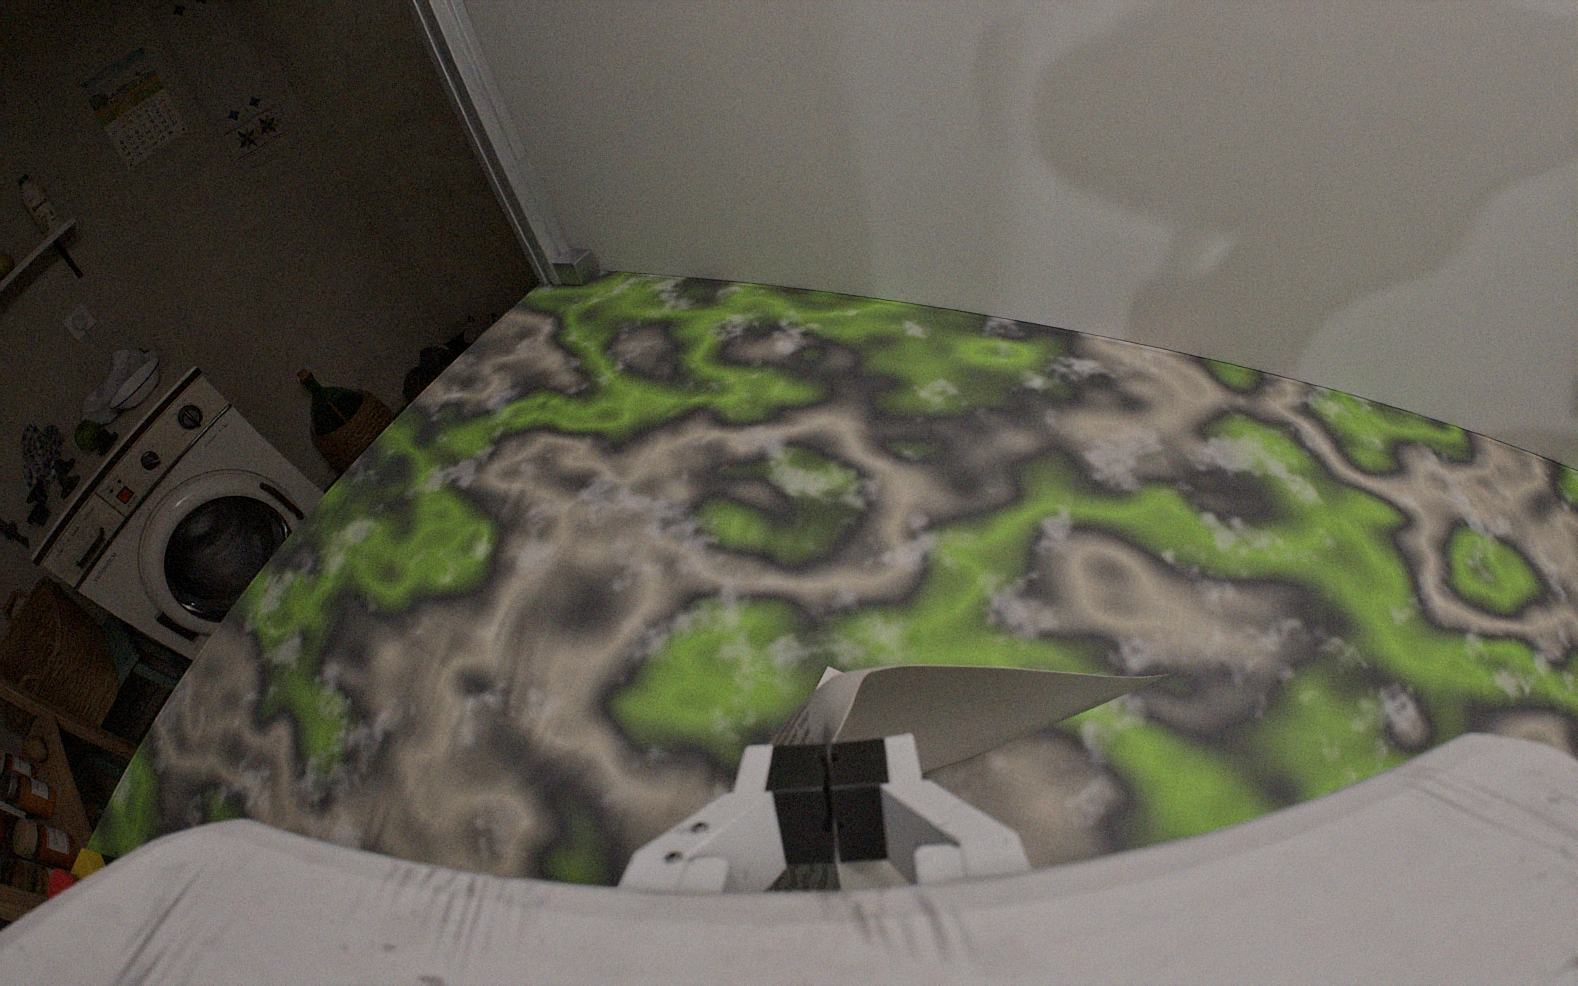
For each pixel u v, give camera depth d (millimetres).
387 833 309
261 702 384
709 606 396
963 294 545
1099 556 372
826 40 397
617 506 466
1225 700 293
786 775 92
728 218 586
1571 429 287
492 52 505
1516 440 336
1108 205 412
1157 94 328
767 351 563
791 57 419
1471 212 251
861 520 423
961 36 356
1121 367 482
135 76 877
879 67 400
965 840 68
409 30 1047
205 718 377
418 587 442
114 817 306
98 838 289
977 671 165
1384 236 309
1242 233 373
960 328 545
